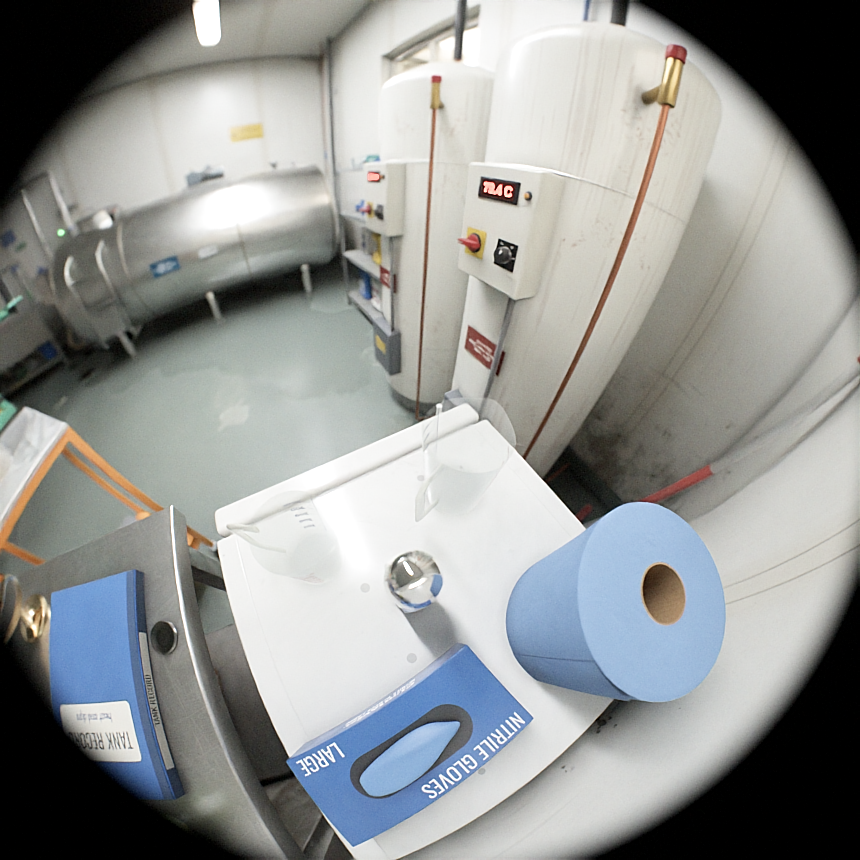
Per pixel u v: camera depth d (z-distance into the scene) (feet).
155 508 2.312
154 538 0.987
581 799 0.391
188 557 1.056
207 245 5.807
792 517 0.683
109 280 4.581
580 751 0.649
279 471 4.582
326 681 0.839
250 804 0.357
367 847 0.350
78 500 3.489
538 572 0.947
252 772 0.490
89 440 4.523
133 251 4.680
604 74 0.724
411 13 2.473
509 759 0.629
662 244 1.394
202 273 6.283
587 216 1.400
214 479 4.339
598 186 1.234
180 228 5.183
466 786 0.558
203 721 0.537
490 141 1.626
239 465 4.587
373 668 0.896
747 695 0.302
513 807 0.506
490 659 0.931
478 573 1.194
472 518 1.383
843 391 0.614
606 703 0.738
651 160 0.836
